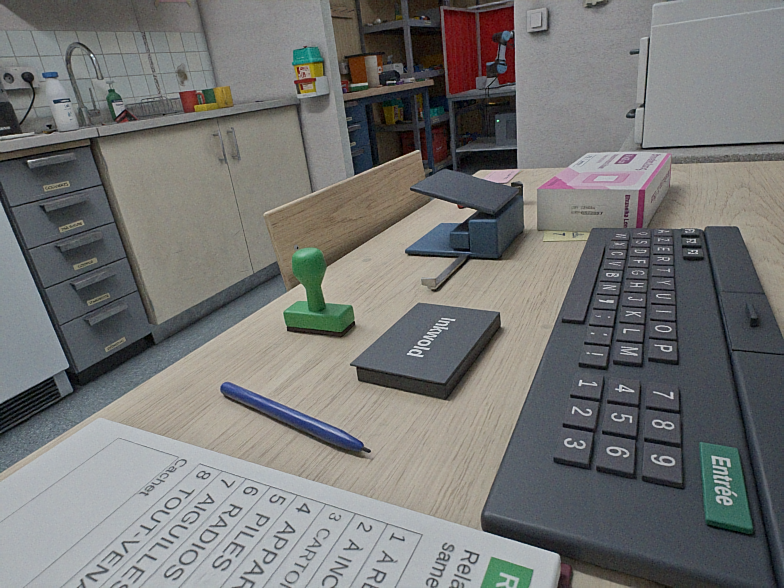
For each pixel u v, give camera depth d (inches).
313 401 13.92
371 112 176.16
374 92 132.86
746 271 16.48
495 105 233.31
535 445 10.43
